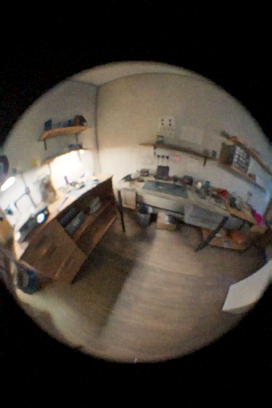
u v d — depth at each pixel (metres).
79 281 0.729
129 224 1.468
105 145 1.157
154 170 1.190
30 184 0.453
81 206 0.989
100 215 1.507
